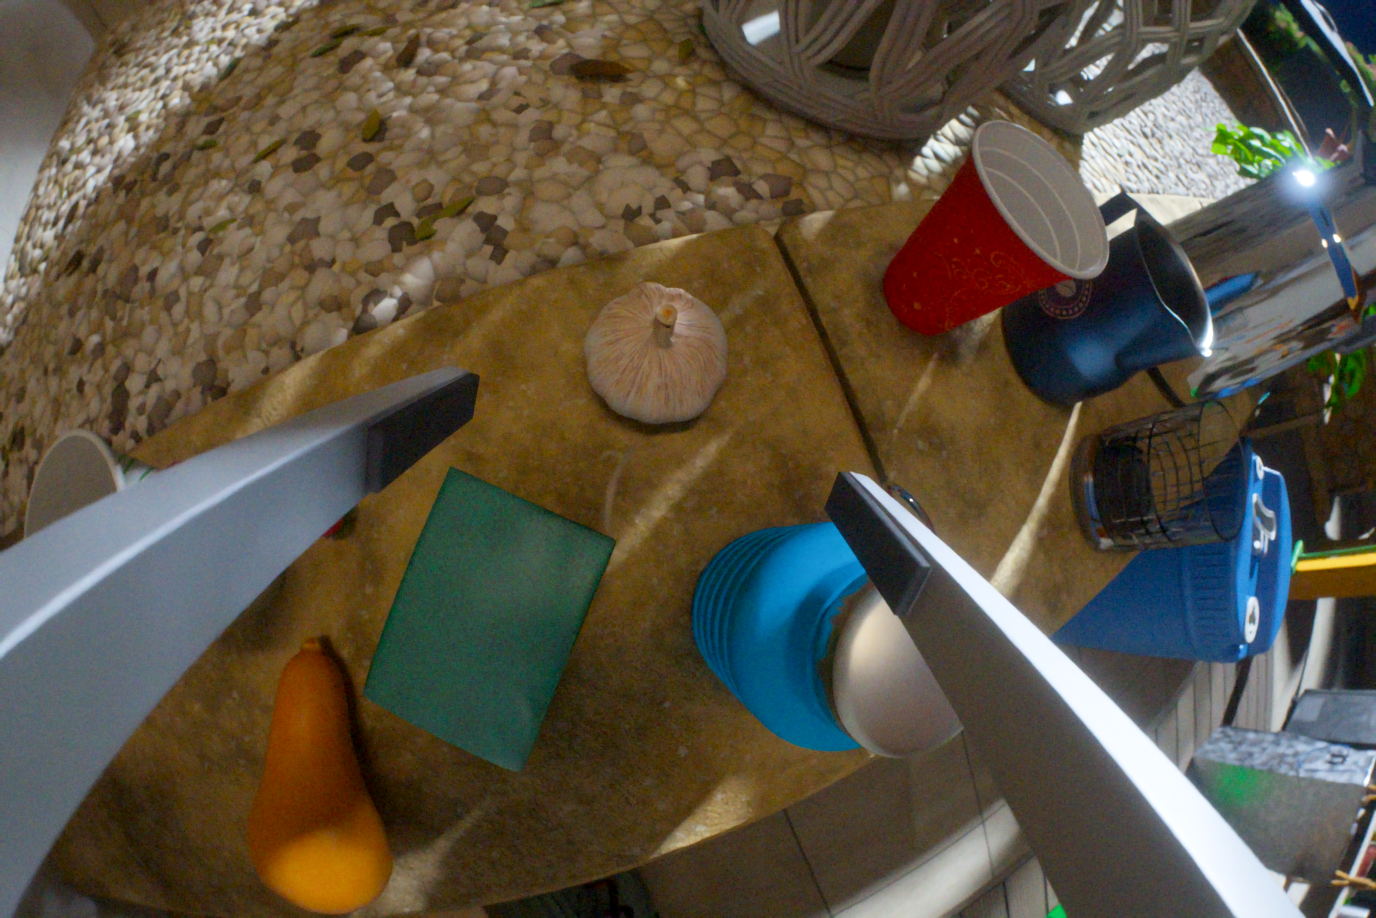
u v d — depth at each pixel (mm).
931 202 288
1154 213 373
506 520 176
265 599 164
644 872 783
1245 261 195
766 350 243
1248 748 911
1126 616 565
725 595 165
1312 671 1481
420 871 162
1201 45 232
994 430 260
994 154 183
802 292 268
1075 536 260
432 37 277
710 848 817
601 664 201
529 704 162
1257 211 178
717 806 196
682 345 188
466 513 174
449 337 215
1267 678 1294
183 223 218
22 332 161
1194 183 497
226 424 184
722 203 283
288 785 122
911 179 327
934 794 916
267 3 263
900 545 61
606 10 314
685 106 302
